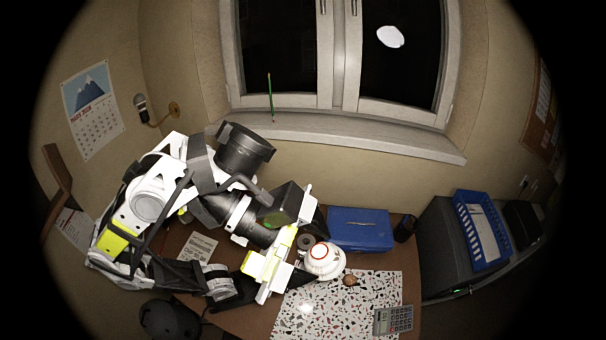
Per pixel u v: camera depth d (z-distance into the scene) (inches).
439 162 16.04
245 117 23.40
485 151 11.71
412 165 17.79
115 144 16.44
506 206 10.23
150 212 4.12
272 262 6.99
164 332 11.06
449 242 12.44
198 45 15.24
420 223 16.01
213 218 6.59
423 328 17.61
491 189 13.87
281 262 6.90
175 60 16.21
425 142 15.72
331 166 21.66
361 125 19.26
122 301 9.89
